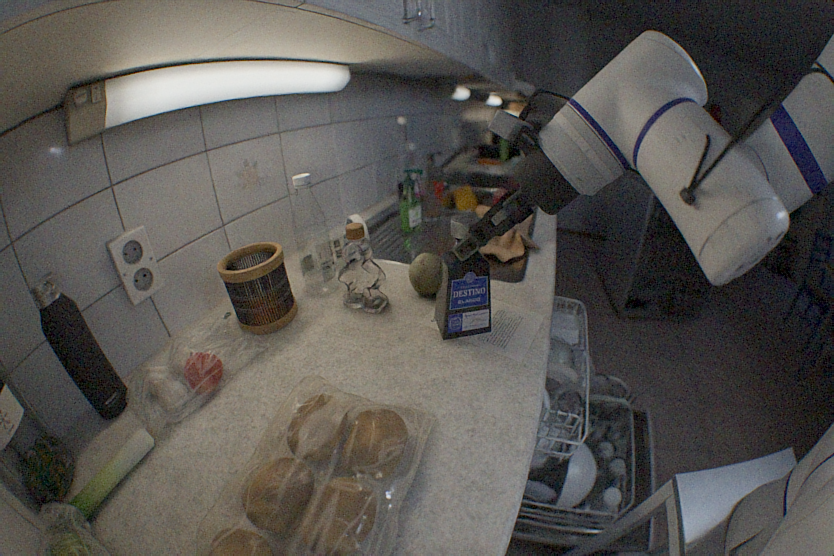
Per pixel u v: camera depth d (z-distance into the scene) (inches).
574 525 24.89
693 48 68.39
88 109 8.25
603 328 68.42
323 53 20.61
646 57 7.12
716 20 39.79
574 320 32.48
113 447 10.13
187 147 17.41
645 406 46.52
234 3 7.69
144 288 15.69
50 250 9.29
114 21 4.41
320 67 23.94
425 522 9.22
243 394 14.85
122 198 13.68
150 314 16.95
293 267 27.80
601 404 31.65
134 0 4.04
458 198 47.46
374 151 40.79
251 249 20.71
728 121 75.03
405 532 8.89
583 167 10.40
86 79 7.09
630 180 64.66
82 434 10.02
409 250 29.91
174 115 15.59
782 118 4.19
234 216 22.98
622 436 28.52
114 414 11.77
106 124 10.14
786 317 51.45
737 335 55.46
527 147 12.49
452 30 25.57
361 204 40.48
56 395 9.40
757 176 4.55
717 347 54.19
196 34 9.32
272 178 25.96
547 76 99.14
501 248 26.89
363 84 34.97
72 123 7.76
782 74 37.55
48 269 9.27
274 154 25.47
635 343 62.06
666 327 64.91
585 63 90.50
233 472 10.70
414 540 8.59
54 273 9.71
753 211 4.55
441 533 8.78
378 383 15.65
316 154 30.63
